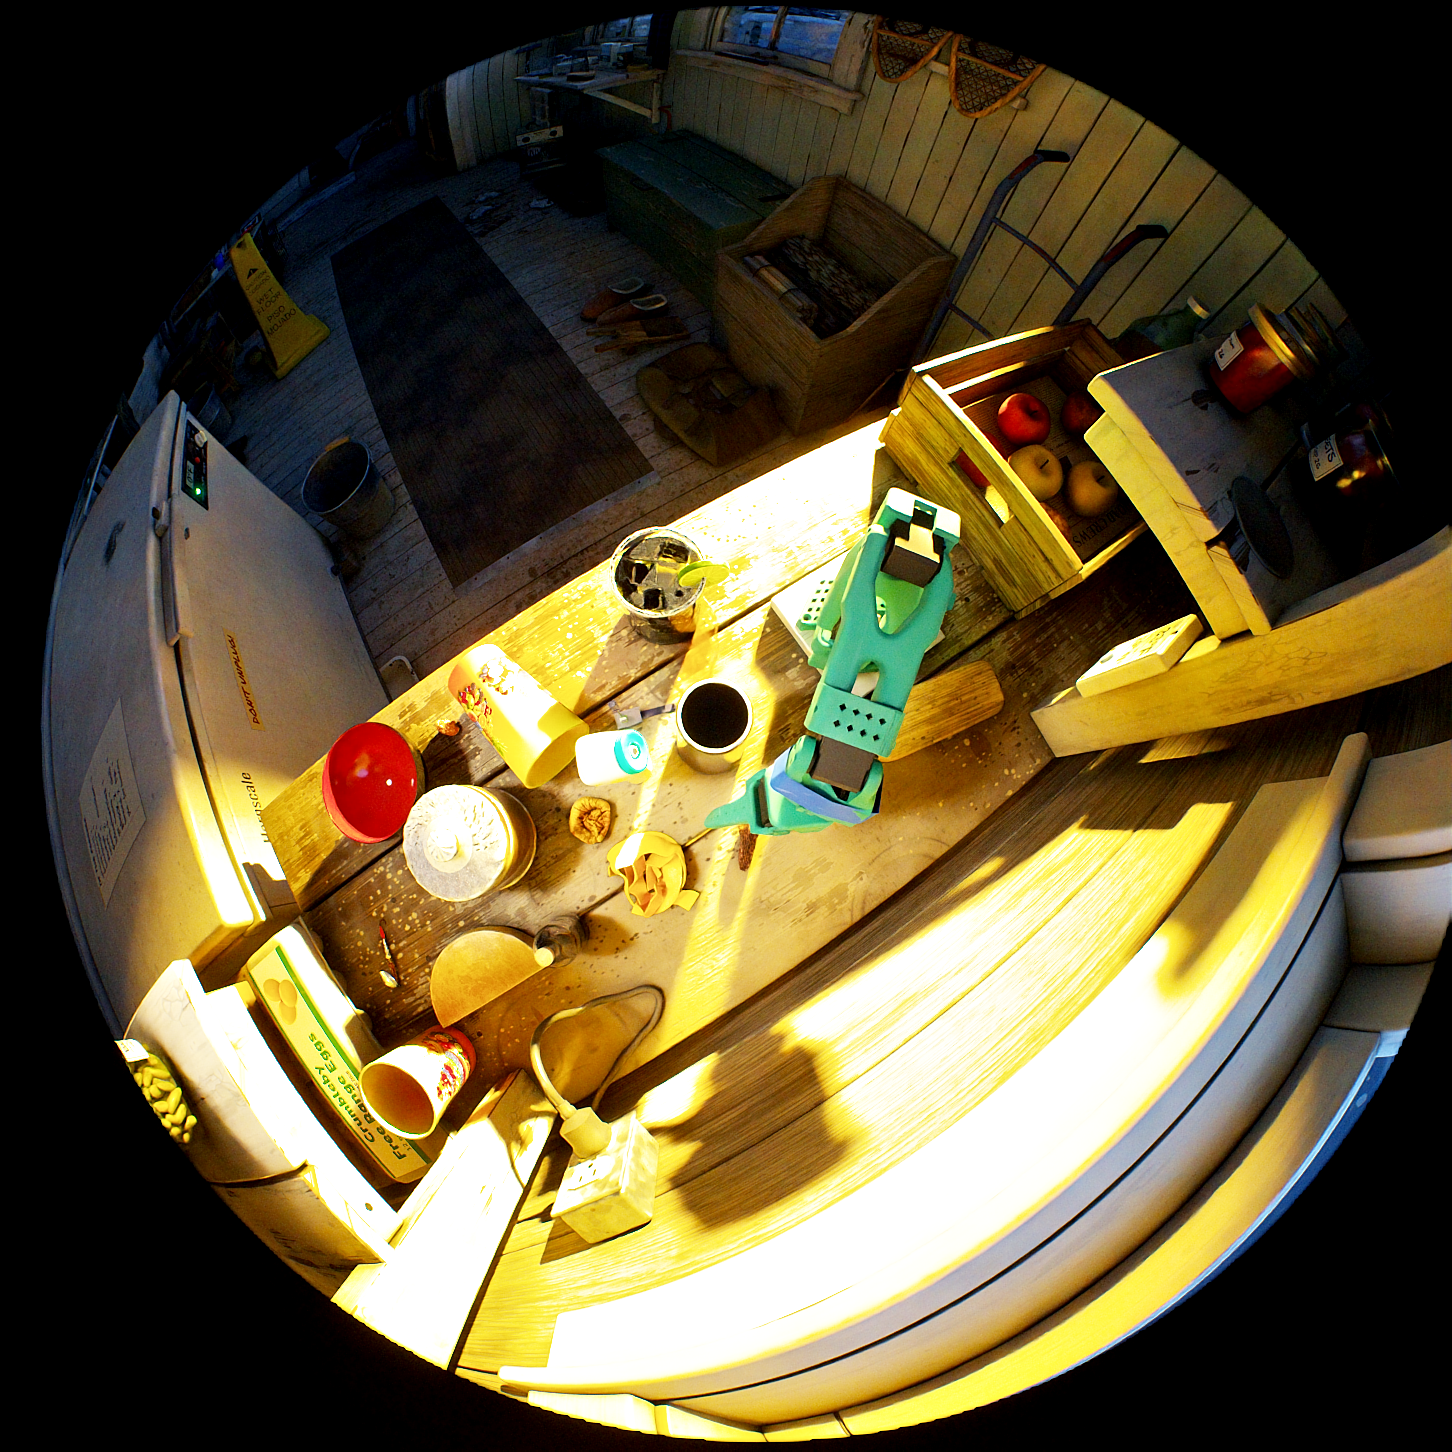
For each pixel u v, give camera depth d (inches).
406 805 18.91
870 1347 4.43
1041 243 33.47
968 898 19.28
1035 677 23.49
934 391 19.39
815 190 44.62
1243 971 6.15
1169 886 11.34
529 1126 15.83
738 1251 8.35
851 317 50.39
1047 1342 3.73
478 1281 7.64
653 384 60.94
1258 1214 3.03
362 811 18.30
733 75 36.52
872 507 23.92
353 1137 16.53
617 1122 14.30
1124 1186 5.22
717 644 22.08
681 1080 18.91
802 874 21.01
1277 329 8.26
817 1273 6.35
